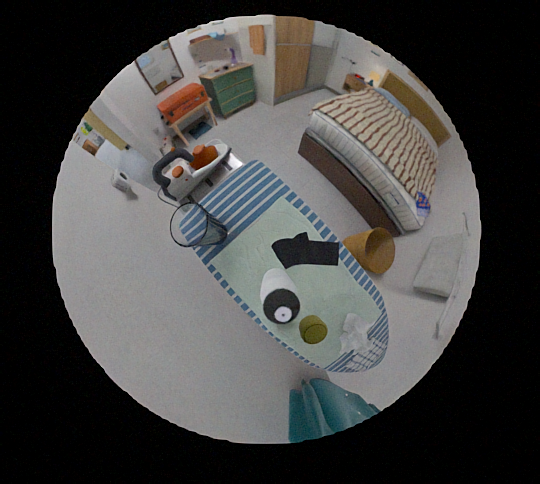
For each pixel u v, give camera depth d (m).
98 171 0.200
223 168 0.425
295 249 0.361
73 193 0.086
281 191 0.397
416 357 0.150
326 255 0.362
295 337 0.329
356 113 0.740
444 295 0.213
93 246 0.128
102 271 0.127
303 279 0.356
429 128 0.647
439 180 0.631
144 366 0.081
